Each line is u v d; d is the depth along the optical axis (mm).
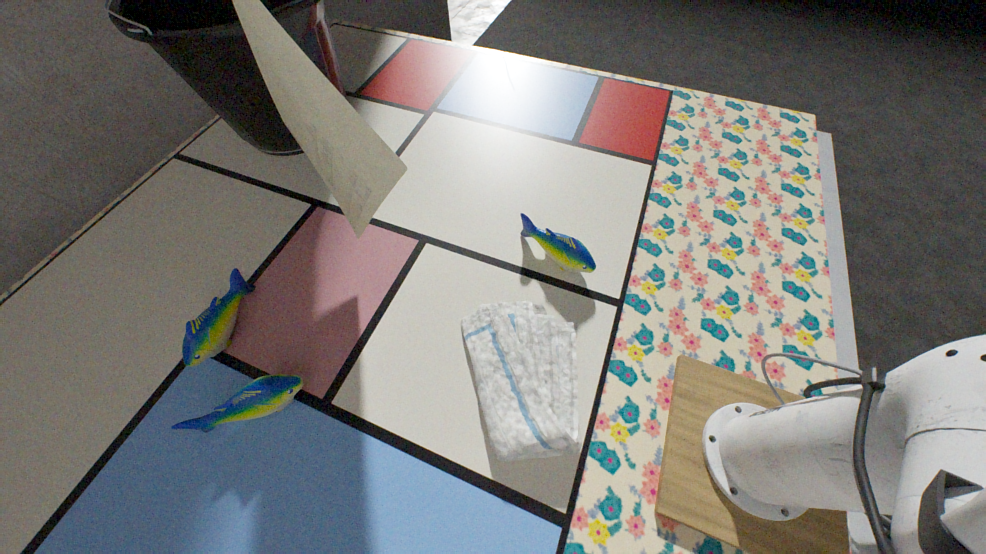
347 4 1333
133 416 485
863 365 1230
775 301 553
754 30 2369
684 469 428
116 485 443
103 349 535
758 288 565
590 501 426
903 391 243
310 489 437
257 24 302
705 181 684
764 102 1977
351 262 605
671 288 569
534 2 2631
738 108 794
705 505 409
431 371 508
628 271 584
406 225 643
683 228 628
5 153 700
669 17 2478
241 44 528
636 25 2431
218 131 791
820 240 609
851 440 269
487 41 2366
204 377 510
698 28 2395
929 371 229
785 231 620
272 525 419
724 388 474
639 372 502
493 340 509
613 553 400
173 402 493
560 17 2508
